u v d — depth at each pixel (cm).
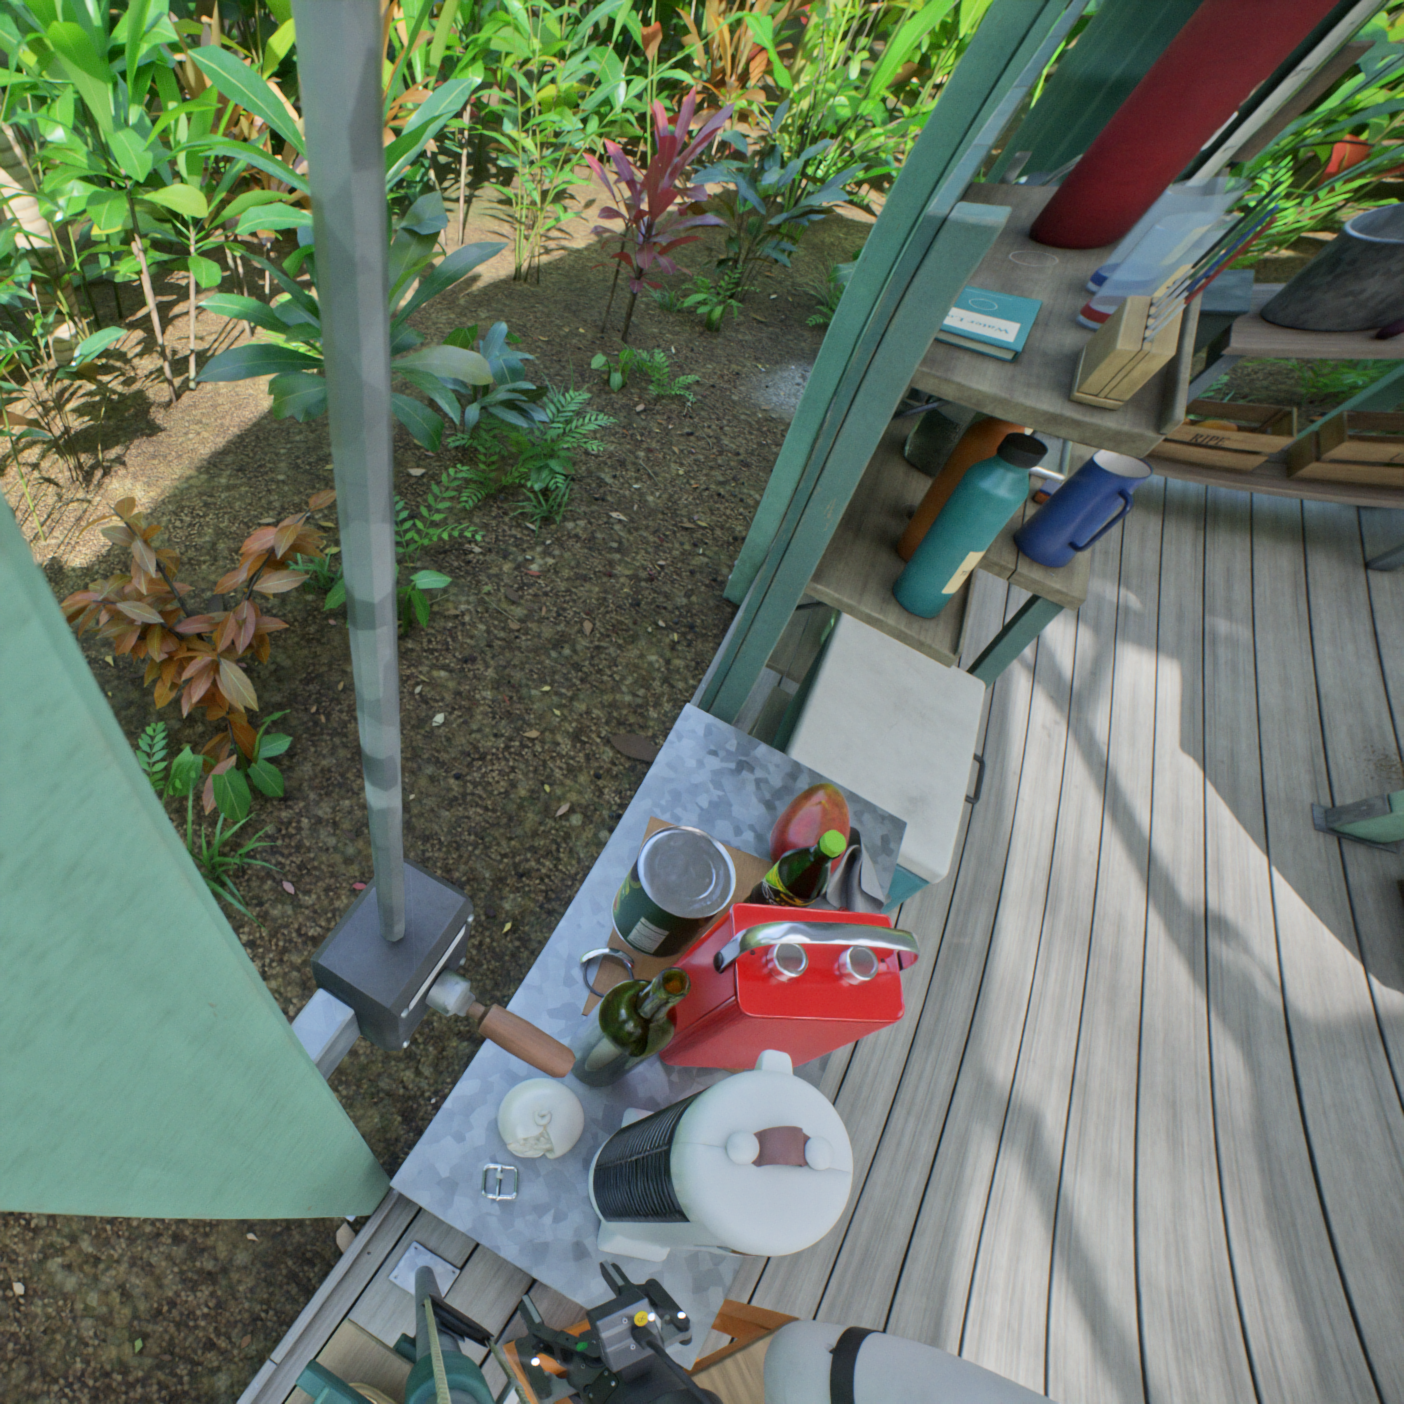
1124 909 180.5
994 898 183.6
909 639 85.0
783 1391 60.9
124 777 11.2
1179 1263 137.6
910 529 88.9
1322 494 249.8
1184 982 169.1
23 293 221.5
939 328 58.9
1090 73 176.4
